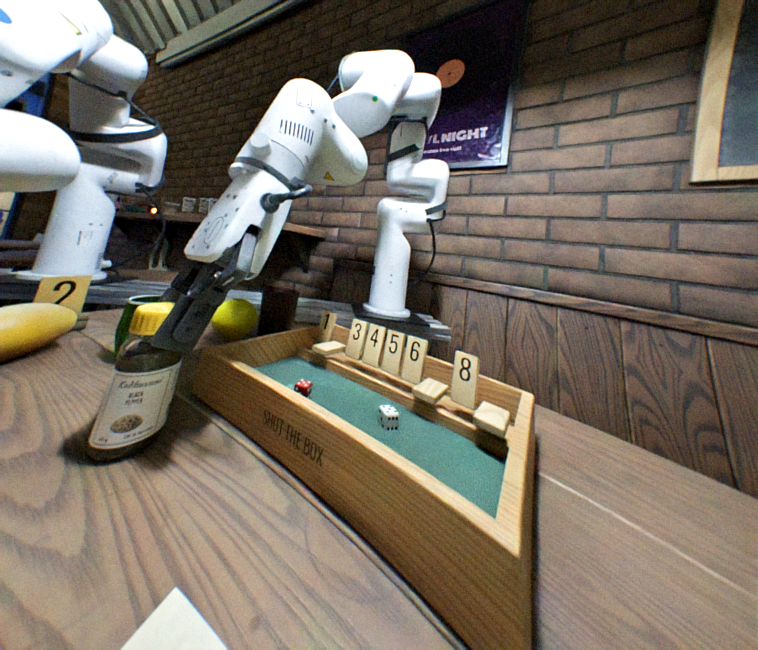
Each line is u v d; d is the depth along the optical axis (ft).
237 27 6.428
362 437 0.664
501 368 2.723
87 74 1.966
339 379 1.202
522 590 0.486
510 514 0.548
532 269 2.915
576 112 2.968
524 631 0.482
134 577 0.536
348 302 3.760
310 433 0.728
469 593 0.515
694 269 2.427
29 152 0.915
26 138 0.916
